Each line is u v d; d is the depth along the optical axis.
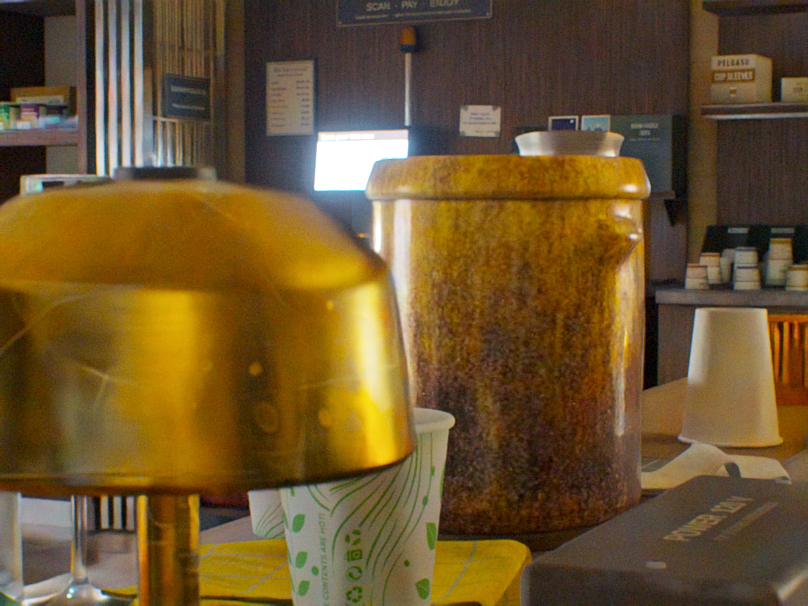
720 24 5.327
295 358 0.298
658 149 5.310
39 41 6.467
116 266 0.291
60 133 5.826
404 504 0.675
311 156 6.012
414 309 0.953
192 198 0.306
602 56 5.513
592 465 0.951
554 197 0.930
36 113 5.927
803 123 5.227
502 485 0.938
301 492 0.679
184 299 0.290
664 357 4.800
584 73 5.543
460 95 5.744
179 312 0.290
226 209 0.306
